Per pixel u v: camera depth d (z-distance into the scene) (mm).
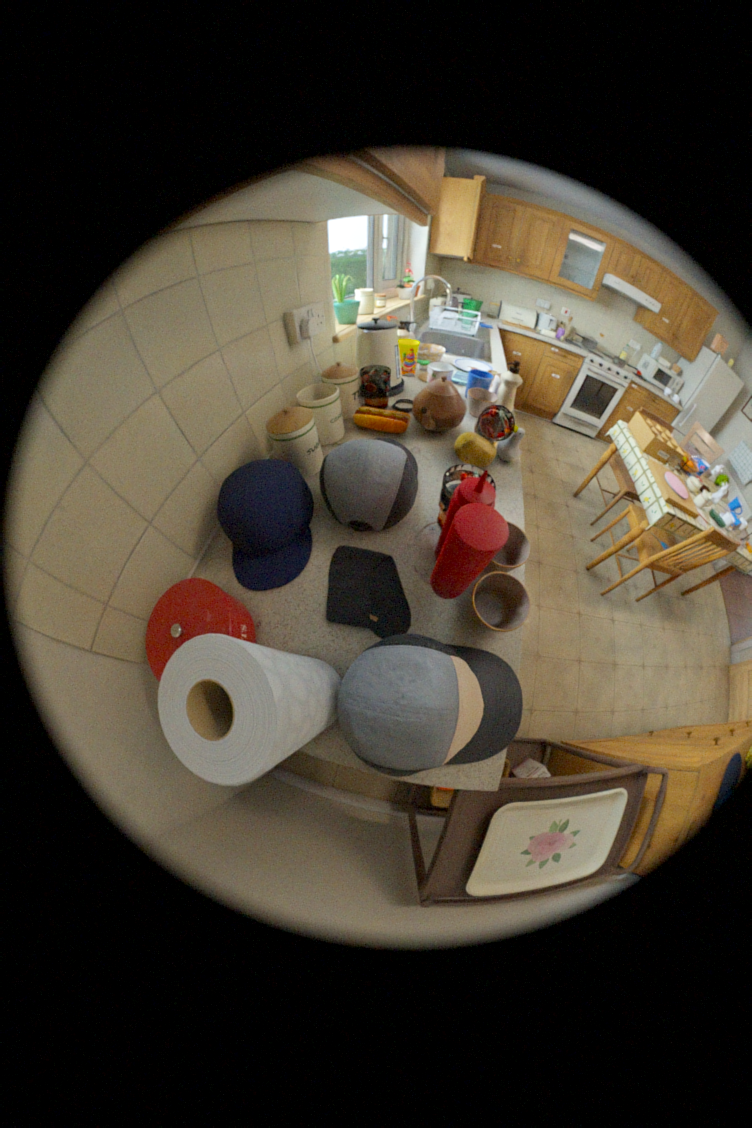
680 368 1324
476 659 334
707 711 887
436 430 597
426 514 482
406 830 609
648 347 1504
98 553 189
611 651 1201
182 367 240
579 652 1204
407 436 604
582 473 1986
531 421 2346
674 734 665
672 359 1438
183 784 303
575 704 1056
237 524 349
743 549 768
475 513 227
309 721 171
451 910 192
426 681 229
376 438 543
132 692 240
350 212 223
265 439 518
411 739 198
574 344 1642
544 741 853
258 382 424
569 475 1946
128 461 213
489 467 565
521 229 909
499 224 924
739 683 827
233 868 185
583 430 2269
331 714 243
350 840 484
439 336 1213
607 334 1636
